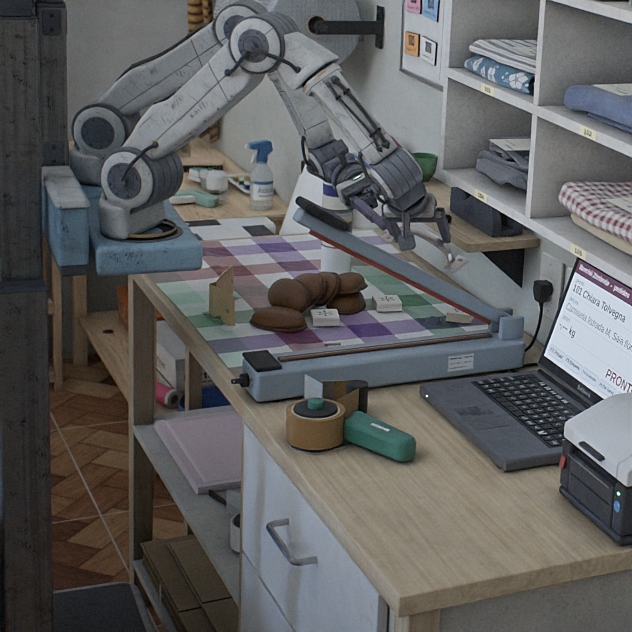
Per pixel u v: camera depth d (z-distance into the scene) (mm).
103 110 2666
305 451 2227
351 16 3392
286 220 3766
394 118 3367
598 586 2068
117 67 4682
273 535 2182
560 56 2076
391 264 2473
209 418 3275
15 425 2432
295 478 2180
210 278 3006
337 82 2244
